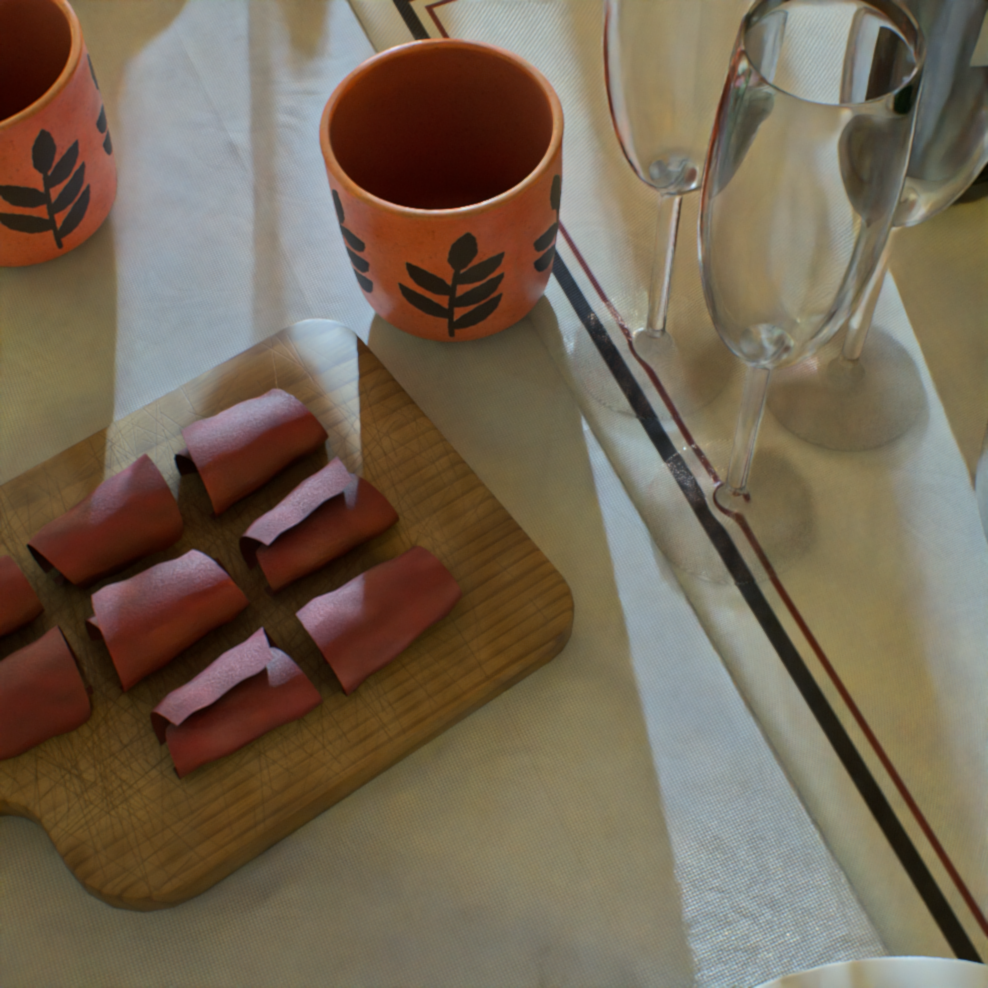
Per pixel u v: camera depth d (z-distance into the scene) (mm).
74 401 620
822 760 537
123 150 689
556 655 556
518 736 544
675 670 556
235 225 666
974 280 644
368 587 536
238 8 733
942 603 568
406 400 598
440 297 593
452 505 574
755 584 573
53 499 578
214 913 514
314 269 653
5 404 619
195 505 575
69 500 577
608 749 541
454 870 520
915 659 556
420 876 519
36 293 648
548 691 553
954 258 650
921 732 541
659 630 564
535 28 723
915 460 600
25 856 524
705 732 544
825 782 533
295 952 507
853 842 522
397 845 525
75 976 504
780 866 519
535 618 550
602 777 536
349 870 520
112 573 556
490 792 534
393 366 627
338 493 560
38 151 596
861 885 514
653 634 564
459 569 560
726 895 514
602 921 511
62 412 617
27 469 604
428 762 540
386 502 560
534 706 550
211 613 537
